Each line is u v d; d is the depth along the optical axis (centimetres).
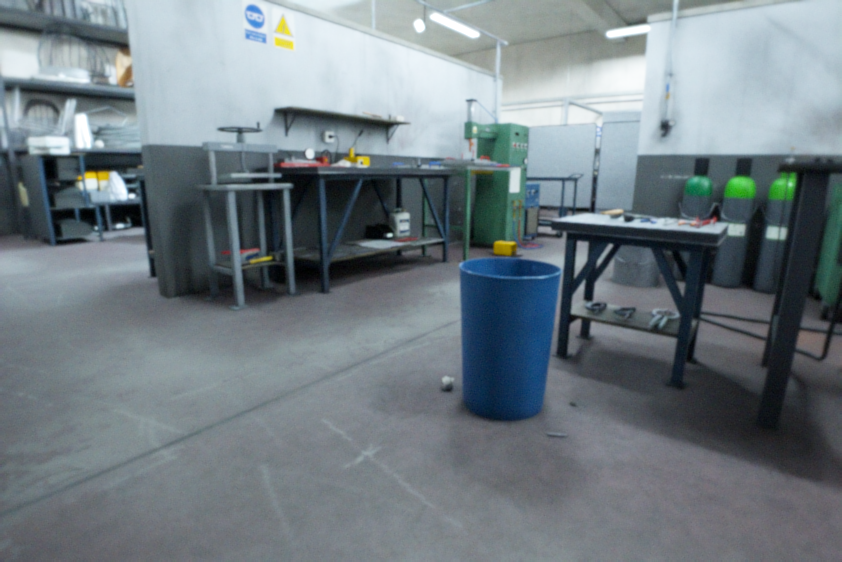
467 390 154.9
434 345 214.9
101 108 657.2
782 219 290.5
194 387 169.8
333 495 112.8
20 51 592.0
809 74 292.5
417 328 238.7
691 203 332.9
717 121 332.7
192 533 99.1
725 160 334.3
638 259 327.0
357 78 389.9
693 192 330.6
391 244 376.3
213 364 191.0
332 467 123.9
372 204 428.8
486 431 142.2
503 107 1153.2
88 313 259.5
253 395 164.4
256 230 336.4
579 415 151.6
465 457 128.9
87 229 539.3
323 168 285.2
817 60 288.3
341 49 371.3
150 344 212.6
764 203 322.7
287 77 336.2
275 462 125.7
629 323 185.6
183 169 287.4
